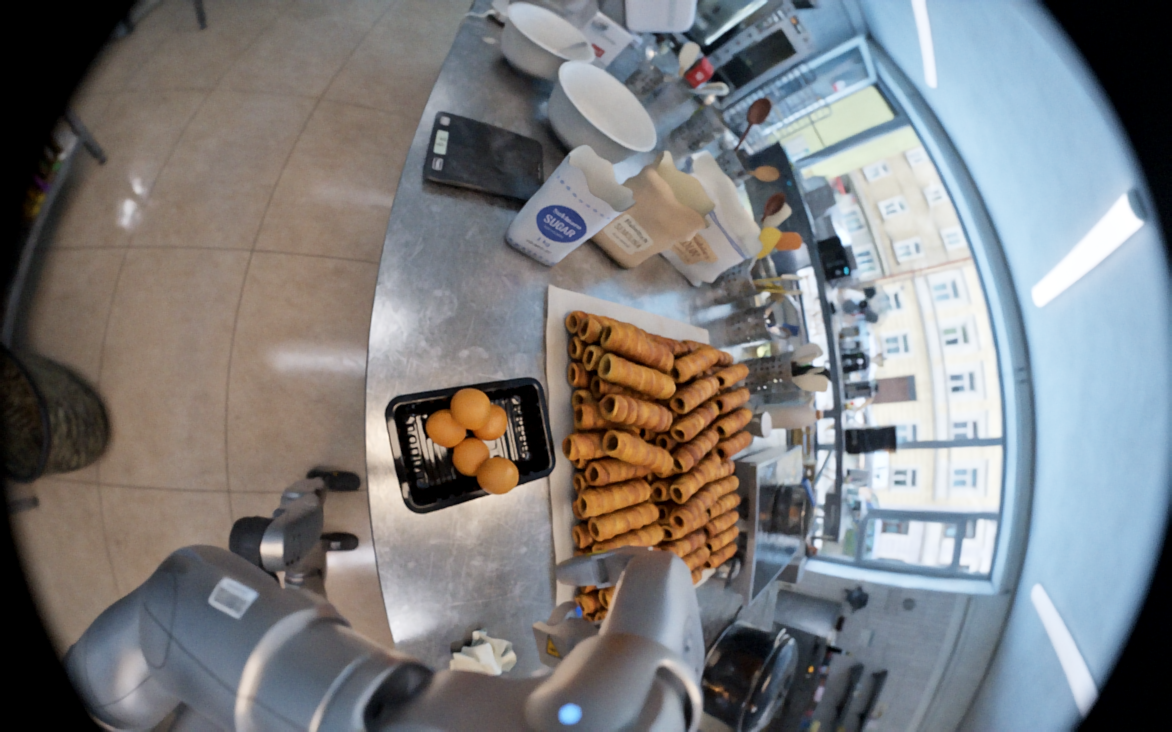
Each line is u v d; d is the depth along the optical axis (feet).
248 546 0.920
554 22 1.508
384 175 3.373
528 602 1.393
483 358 1.415
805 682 6.323
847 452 7.328
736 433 2.156
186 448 1.740
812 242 7.910
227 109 1.688
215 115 1.587
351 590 2.720
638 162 2.369
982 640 3.218
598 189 1.294
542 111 1.769
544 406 1.422
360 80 2.956
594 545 1.483
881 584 6.678
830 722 6.239
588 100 1.857
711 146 3.599
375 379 1.111
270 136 2.239
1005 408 4.566
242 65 1.602
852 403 8.353
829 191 7.585
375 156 3.269
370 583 2.884
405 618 1.026
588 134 1.575
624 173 2.221
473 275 1.413
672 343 1.897
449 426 1.128
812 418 2.635
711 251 2.098
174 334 1.692
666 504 1.766
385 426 1.119
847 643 7.008
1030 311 3.178
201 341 1.935
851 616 7.218
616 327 1.419
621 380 1.420
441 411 1.161
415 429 1.193
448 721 0.170
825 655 6.703
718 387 2.035
